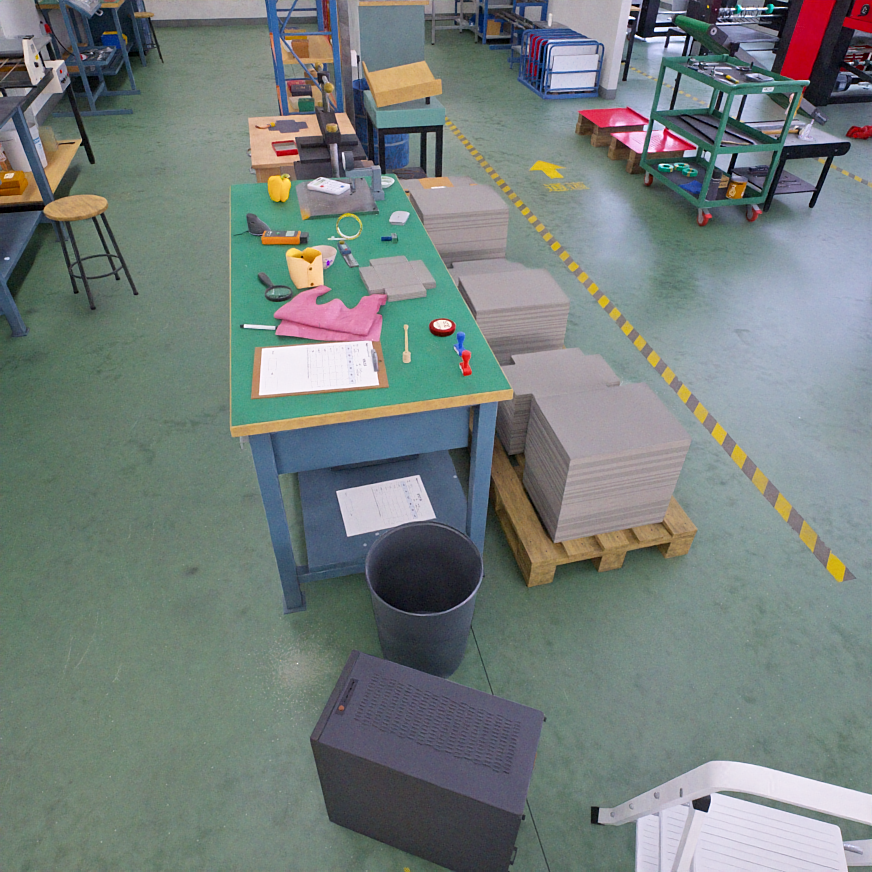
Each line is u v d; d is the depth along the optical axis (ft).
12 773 5.623
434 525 6.150
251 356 5.745
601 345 10.895
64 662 6.416
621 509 7.012
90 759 5.721
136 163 17.328
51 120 20.172
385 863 5.150
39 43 14.899
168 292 12.061
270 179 8.243
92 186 16.031
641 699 6.207
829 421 9.443
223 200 15.464
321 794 5.529
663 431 6.624
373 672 4.725
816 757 5.818
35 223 12.891
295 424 5.143
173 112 21.019
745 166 17.805
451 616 5.514
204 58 27.121
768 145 13.815
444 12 34.762
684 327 11.368
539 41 23.839
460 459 8.722
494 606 6.975
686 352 10.768
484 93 23.388
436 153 14.004
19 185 13.818
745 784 2.756
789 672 6.440
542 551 7.009
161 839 5.256
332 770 4.584
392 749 4.311
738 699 6.220
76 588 7.077
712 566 7.421
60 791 5.519
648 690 6.277
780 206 15.652
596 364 8.049
